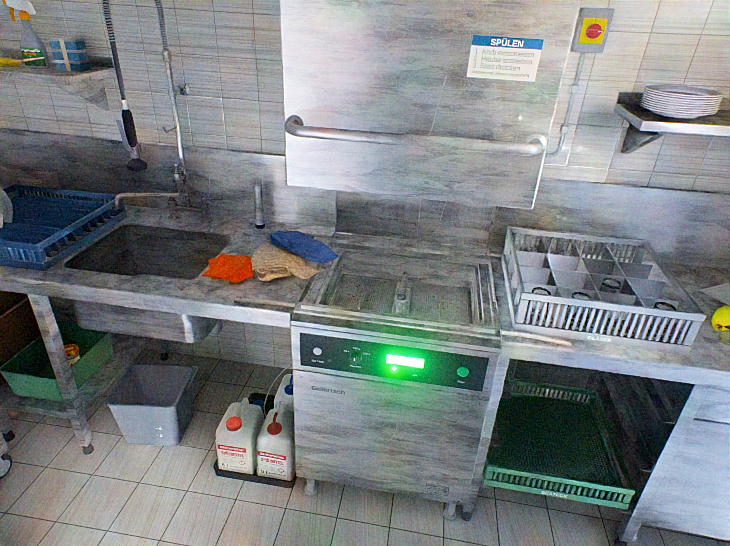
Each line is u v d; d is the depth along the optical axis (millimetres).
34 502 1905
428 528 1868
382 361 1540
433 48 1102
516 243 2041
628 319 1436
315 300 1674
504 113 1143
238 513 1890
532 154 1110
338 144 1242
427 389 1573
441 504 1958
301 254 1847
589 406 2171
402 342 1493
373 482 1827
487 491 2019
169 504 1913
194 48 1905
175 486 1982
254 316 1565
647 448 1759
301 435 1771
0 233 1841
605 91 1742
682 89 1629
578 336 1490
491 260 1933
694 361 1430
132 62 1971
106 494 1942
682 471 1613
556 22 1041
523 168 1195
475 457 1679
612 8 1571
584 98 1764
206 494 1958
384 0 1074
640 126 1506
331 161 1267
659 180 1855
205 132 2060
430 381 1546
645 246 1800
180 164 2013
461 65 1109
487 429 1662
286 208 2140
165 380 2256
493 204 1251
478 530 1871
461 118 1164
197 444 2166
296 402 1696
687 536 1895
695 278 1871
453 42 1090
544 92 1108
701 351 1473
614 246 1979
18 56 2023
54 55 1826
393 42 1110
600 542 1854
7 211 1892
